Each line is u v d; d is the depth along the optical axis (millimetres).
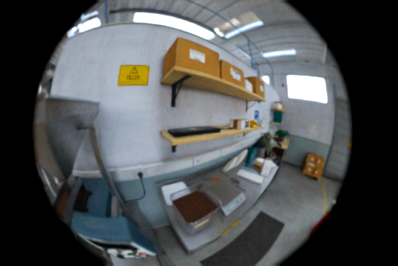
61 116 77
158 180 742
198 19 1216
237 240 601
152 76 568
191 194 491
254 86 875
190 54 420
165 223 892
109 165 511
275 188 1413
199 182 717
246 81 748
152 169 653
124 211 320
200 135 578
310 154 1399
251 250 356
